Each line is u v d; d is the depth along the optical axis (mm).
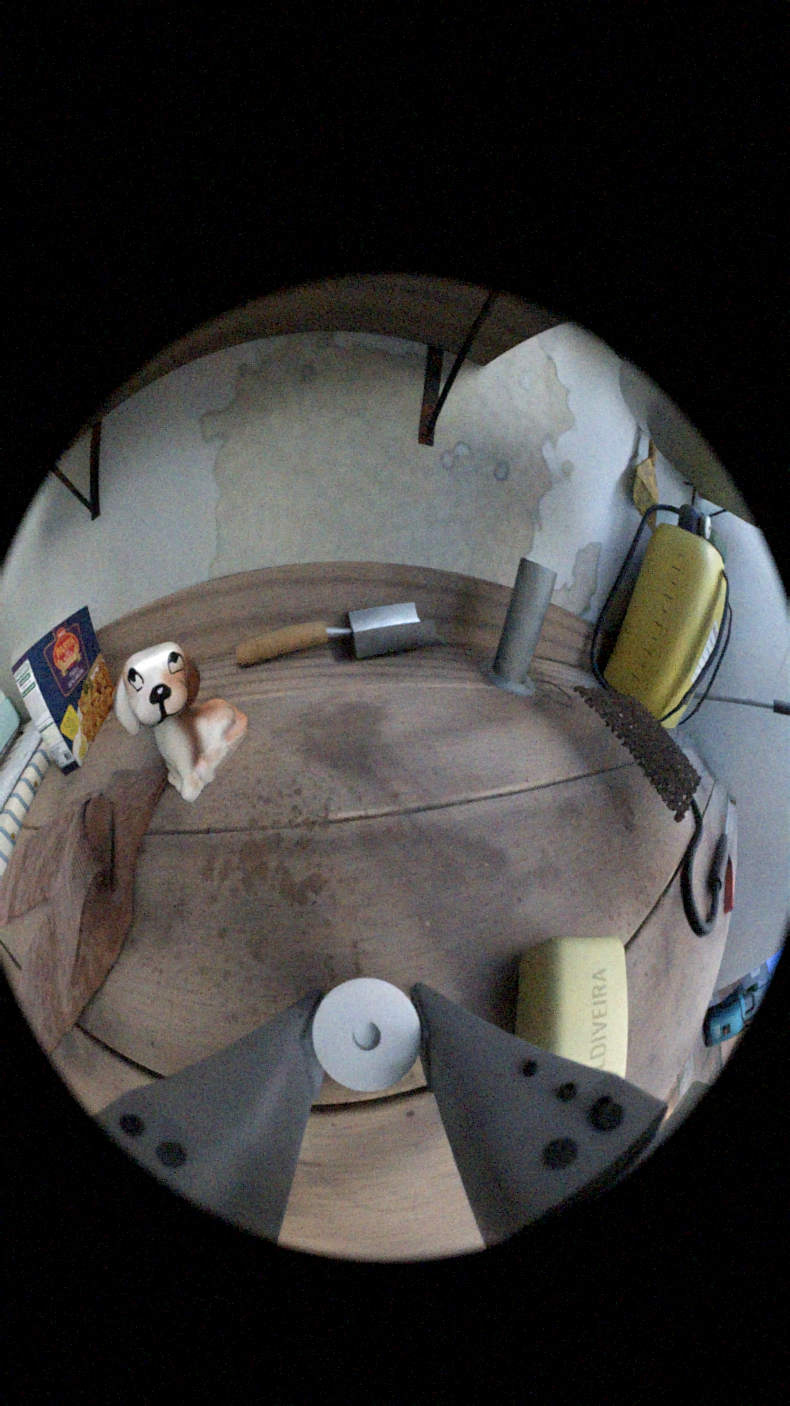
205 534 179
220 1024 59
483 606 294
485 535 255
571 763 187
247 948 84
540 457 166
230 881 102
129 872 80
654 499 129
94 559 104
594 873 119
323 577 236
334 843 124
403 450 171
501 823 142
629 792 170
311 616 263
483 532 252
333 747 167
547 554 275
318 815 132
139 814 103
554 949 67
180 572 194
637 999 60
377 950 93
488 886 115
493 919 104
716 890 75
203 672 233
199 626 223
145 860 94
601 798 163
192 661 106
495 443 162
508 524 244
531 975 72
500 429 146
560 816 146
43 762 96
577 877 118
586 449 135
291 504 193
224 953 80
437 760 171
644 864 121
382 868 119
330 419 131
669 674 220
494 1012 75
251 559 221
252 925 91
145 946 67
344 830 130
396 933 99
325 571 232
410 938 98
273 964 82
